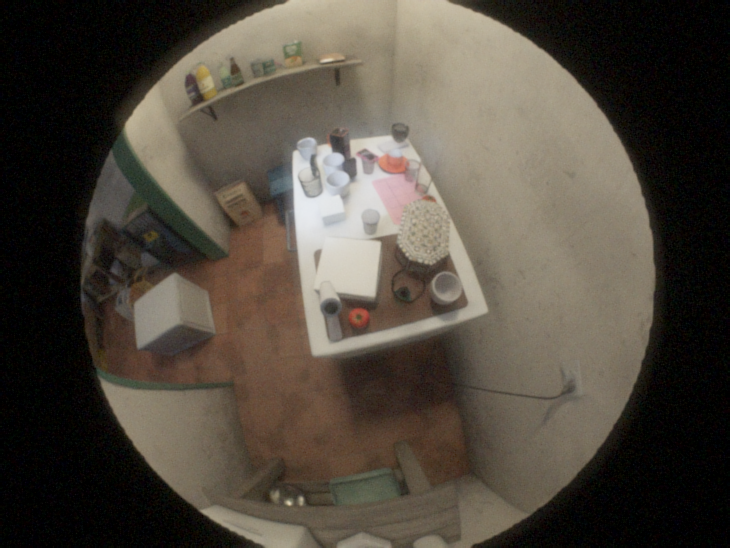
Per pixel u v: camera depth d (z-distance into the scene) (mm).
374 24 658
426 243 645
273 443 1172
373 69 997
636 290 180
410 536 399
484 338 880
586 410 299
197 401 881
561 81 175
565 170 330
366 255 665
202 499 396
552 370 474
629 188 145
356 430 1232
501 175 569
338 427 1238
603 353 283
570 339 407
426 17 420
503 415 743
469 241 870
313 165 783
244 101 975
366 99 1215
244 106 1009
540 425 495
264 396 1300
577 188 314
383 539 391
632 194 140
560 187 365
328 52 826
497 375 794
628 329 202
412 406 1290
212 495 415
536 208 469
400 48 797
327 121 1325
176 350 1335
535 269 526
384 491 879
